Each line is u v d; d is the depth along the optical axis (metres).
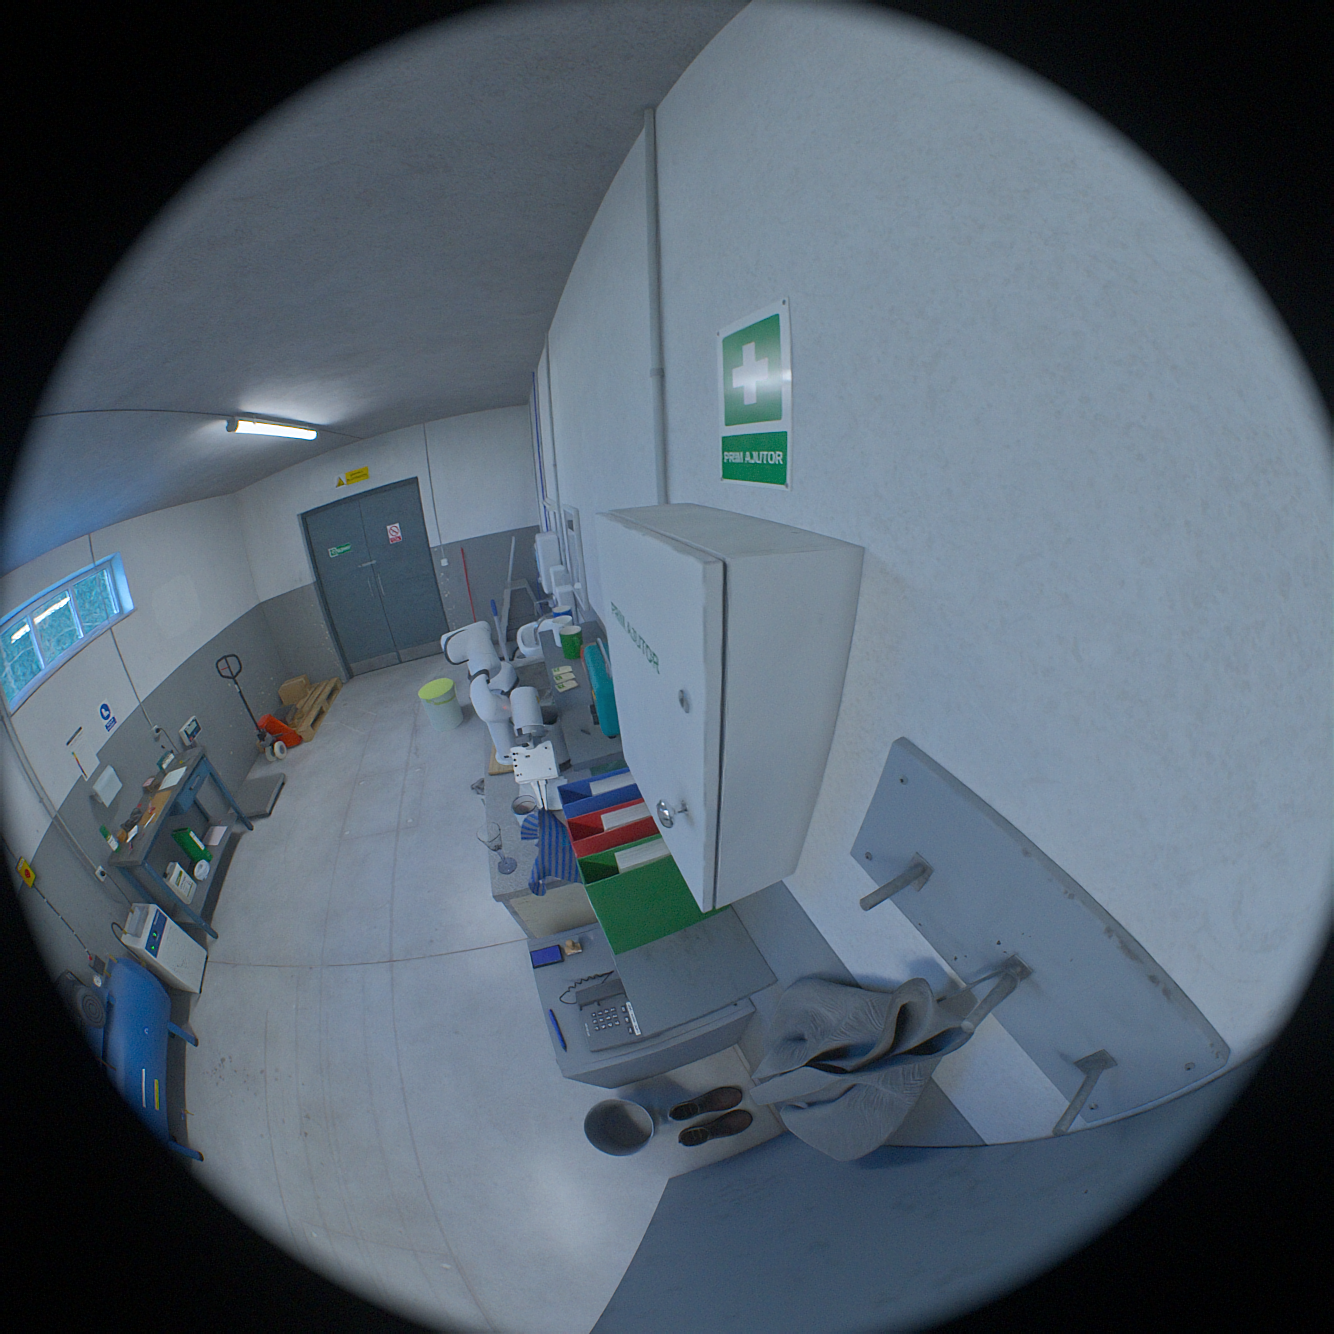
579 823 0.716
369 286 0.603
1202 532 0.065
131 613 0.955
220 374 0.498
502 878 1.051
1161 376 0.052
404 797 2.446
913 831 0.291
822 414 0.295
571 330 1.089
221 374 0.503
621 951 0.737
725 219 0.273
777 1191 0.312
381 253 0.467
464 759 2.844
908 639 0.284
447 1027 1.158
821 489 0.330
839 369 0.257
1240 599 0.051
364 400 1.759
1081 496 0.129
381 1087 0.775
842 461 0.295
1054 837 0.176
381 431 2.869
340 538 3.362
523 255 0.760
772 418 0.355
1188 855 0.078
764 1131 0.836
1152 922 0.091
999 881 0.207
